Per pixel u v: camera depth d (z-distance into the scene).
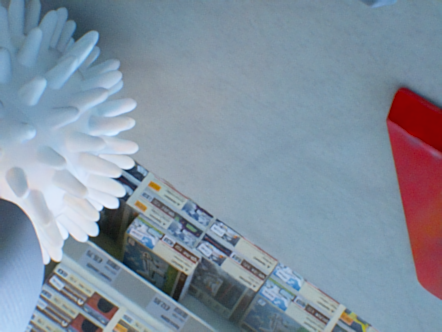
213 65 0.293
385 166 0.282
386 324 0.364
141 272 1.828
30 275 0.172
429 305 0.333
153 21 0.293
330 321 1.707
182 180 0.368
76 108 0.281
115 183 0.307
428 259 0.302
